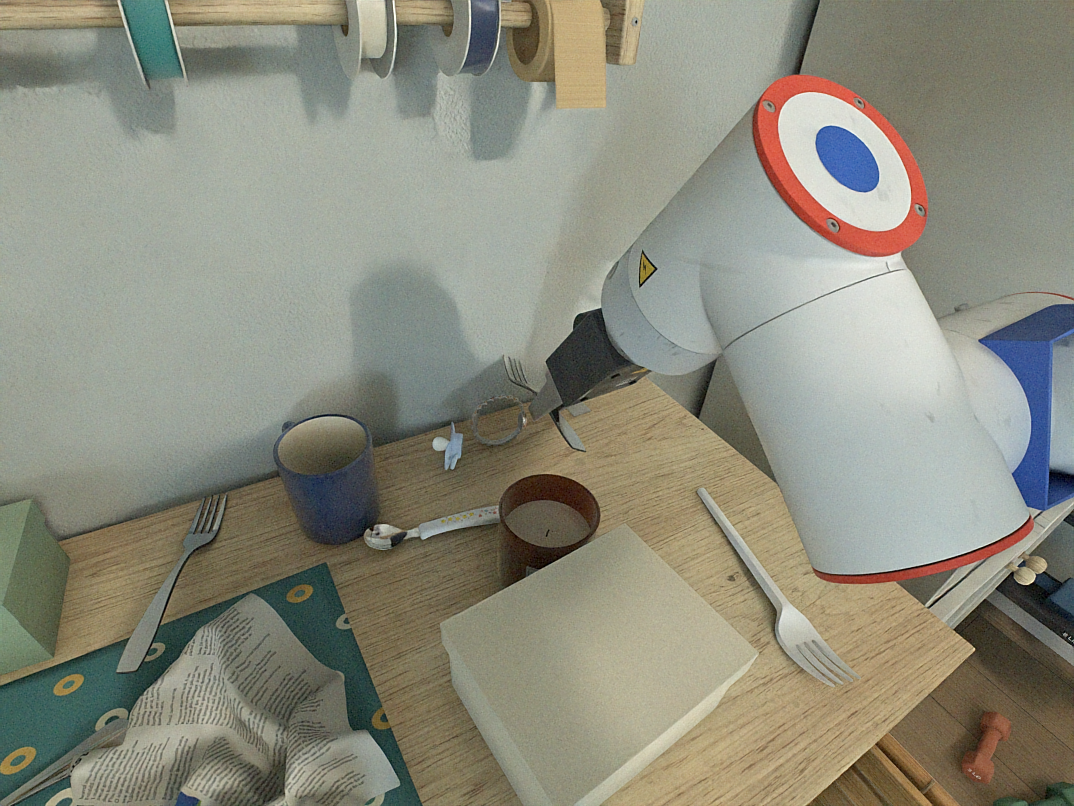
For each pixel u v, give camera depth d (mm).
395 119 426
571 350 366
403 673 389
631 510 528
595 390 376
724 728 365
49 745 331
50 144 328
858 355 181
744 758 349
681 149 582
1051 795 1049
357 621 420
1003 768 1116
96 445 451
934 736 1172
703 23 507
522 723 287
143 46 262
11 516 390
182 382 459
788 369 195
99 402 433
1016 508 172
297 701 364
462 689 358
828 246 180
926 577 601
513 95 461
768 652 412
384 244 482
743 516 526
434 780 333
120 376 430
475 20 327
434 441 549
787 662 405
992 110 438
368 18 308
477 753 347
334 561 465
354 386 550
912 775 577
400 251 493
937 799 557
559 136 504
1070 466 208
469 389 629
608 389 397
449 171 473
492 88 449
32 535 392
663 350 278
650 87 520
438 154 459
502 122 470
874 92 517
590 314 331
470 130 461
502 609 343
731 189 195
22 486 437
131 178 361
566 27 358
